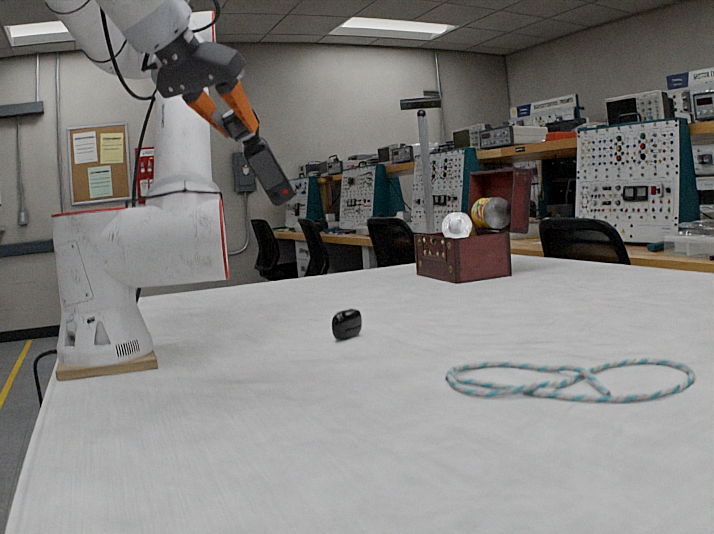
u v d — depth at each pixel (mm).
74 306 777
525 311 994
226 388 698
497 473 422
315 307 1210
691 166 1932
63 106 5009
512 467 428
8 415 2880
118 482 442
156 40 600
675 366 593
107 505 400
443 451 474
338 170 5013
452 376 641
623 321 842
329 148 6099
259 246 5396
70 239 767
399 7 4915
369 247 3647
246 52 5687
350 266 4673
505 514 359
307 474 452
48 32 4366
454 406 579
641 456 406
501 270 1396
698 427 434
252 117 716
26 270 4959
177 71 659
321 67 6013
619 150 2129
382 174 4220
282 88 5861
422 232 3449
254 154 741
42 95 4917
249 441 528
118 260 781
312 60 5970
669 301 936
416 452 478
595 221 1720
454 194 3164
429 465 451
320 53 6000
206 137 918
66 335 784
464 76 6722
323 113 6052
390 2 4762
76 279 772
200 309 1284
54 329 5086
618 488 365
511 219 1396
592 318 886
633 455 411
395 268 1750
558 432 481
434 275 1466
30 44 4556
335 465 466
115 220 792
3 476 2098
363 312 1117
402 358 777
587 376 591
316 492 420
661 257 1700
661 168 1958
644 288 1080
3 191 4829
